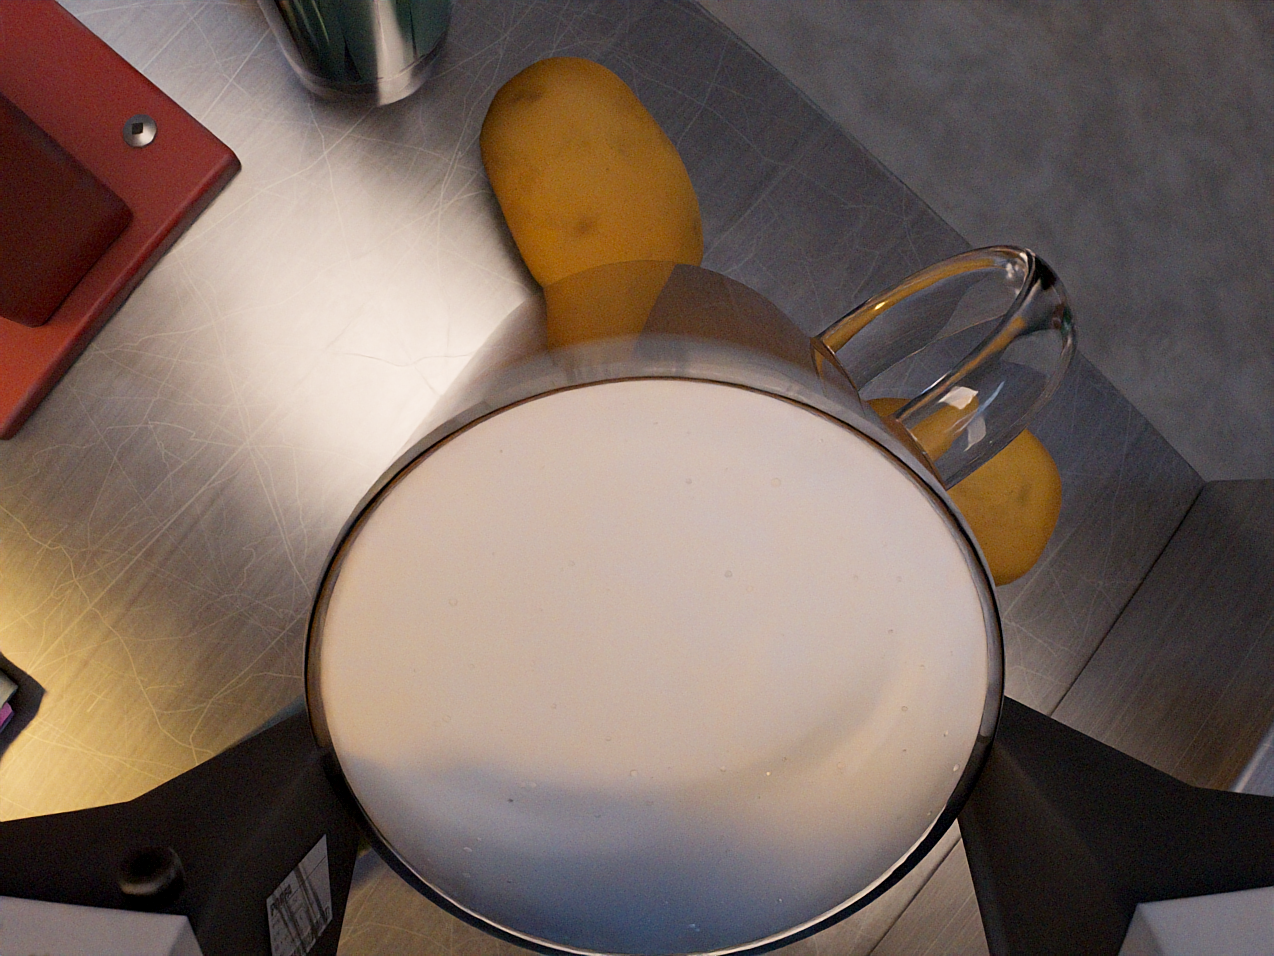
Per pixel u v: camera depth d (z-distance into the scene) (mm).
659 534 95
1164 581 334
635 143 273
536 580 97
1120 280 1236
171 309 295
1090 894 81
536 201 267
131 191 282
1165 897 75
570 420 94
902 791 108
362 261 305
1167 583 332
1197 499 350
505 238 313
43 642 287
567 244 271
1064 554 343
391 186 307
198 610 295
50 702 287
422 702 102
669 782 106
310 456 302
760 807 109
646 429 93
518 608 98
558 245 271
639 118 277
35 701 286
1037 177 1219
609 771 105
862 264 332
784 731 103
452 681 101
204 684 295
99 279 281
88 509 290
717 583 97
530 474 94
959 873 319
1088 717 320
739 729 103
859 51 1183
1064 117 1228
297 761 106
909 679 102
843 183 332
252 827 90
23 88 277
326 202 304
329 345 303
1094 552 345
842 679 101
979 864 111
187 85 297
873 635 99
